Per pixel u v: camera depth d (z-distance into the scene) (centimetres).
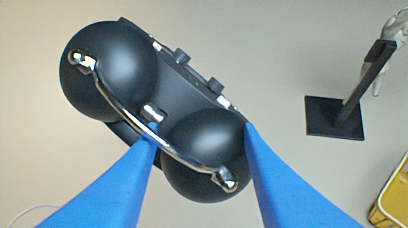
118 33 18.7
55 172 65.9
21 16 82.5
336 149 71.1
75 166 66.6
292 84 77.7
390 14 89.0
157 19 84.2
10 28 80.7
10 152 67.2
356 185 67.8
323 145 71.3
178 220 63.0
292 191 12.3
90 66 18.1
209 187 19.2
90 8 84.7
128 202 11.8
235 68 78.9
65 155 67.5
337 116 69.8
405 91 78.4
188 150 18.7
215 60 79.6
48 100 72.7
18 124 69.9
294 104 75.4
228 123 19.2
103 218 10.7
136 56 18.5
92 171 66.3
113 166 14.0
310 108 74.1
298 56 81.3
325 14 87.8
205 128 18.8
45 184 64.7
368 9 89.4
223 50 81.0
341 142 71.8
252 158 15.8
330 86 78.0
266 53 81.2
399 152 71.5
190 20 84.6
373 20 87.7
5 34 79.8
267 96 75.9
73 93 18.8
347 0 90.4
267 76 78.3
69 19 82.8
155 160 21.1
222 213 64.0
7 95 72.8
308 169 68.8
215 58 79.8
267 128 72.4
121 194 12.1
